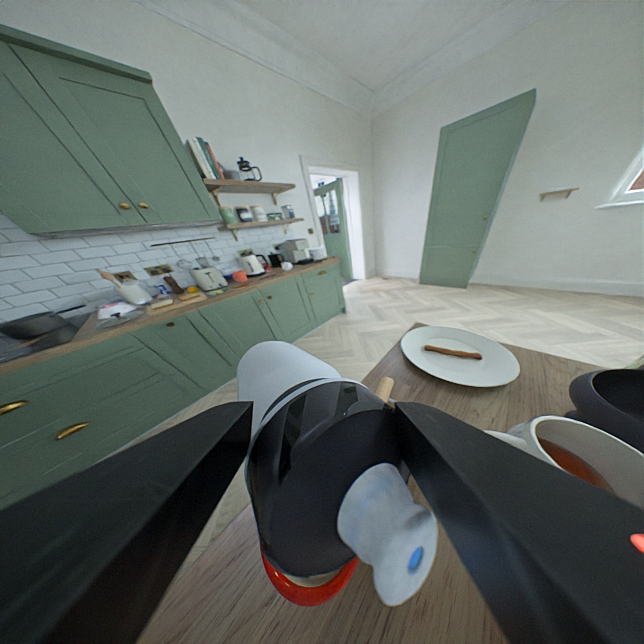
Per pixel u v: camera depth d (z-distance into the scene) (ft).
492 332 4.898
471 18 4.325
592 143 4.628
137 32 3.016
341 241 10.213
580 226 5.487
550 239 6.022
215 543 0.605
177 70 3.435
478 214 5.975
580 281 6.100
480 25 4.472
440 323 5.619
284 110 4.940
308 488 0.171
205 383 3.860
